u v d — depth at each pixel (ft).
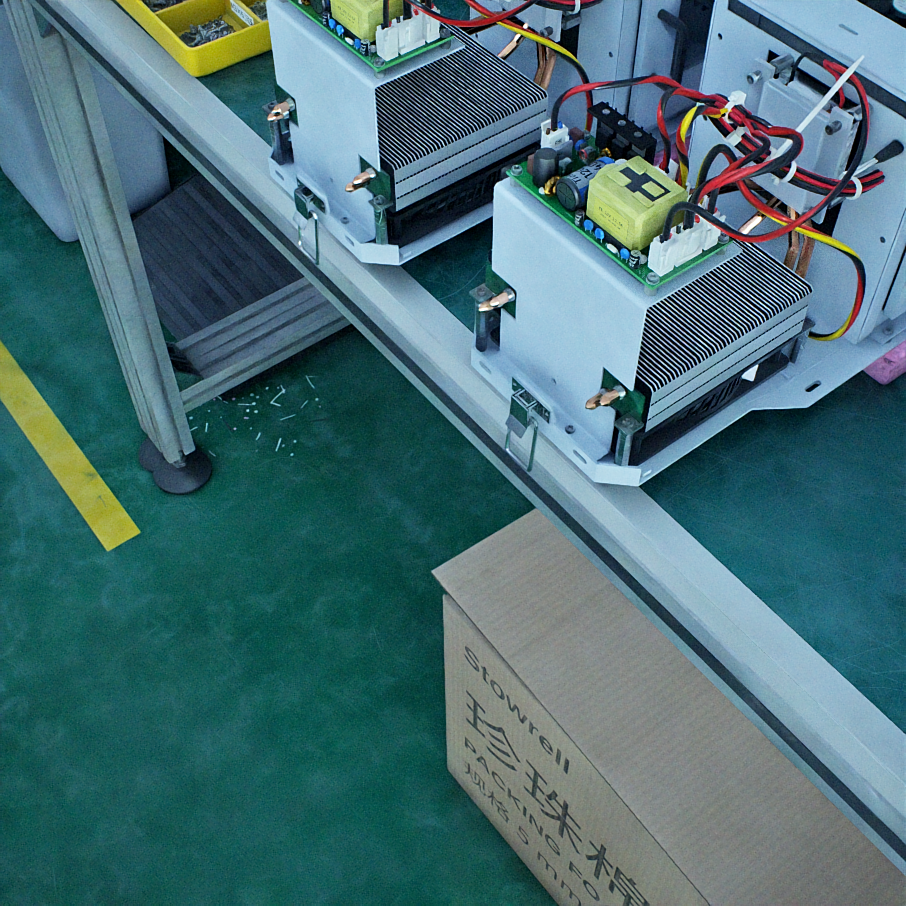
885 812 1.868
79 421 5.659
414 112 2.318
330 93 2.236
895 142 1.910
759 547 2.061
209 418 5.665
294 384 5.793
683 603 2.085
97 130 3.951
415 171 2.253
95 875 4.335
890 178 1.962
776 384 2.170
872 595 2.000
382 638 4.935
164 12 2.952
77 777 4.568
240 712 4.734
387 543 5.224
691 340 1.939
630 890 3.530
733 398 2.124
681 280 1.788
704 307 1.992
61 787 4.543
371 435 5.595
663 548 2.061
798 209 2.071
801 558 2.047
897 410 2.248
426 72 2.402
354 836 4.423
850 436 2.210
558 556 3.642
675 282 1.785
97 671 4.847
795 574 2.027
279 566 5.154
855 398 2.267
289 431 5.613
